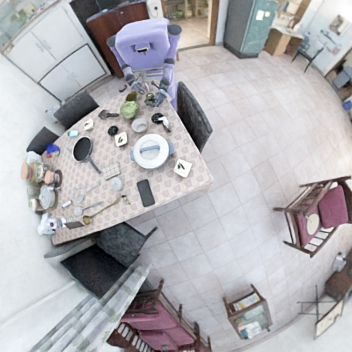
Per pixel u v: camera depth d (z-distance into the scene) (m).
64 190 0.852
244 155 1.520
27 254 0.491
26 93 0.841
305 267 1.106
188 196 1.504
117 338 0.549
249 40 1.305
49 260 0.674
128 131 0.870
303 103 1.560
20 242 0.483
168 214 1.490
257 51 1.580
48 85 1.230
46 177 0.769
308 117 1.509
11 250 0.368
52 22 0.437
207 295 1.254
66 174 0.872
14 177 0.640
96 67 1.540
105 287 0.650
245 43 1.379
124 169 0.828
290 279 1.115
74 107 0.874
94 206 0.808
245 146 1.536
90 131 0.908
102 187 0.823
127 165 0.830
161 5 0.866
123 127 0.880
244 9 0.781
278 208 1.243
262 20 0.842
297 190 1.367
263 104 1.611
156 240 1.451
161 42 0.669
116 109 0.916
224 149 1.553
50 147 0.848
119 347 0.461
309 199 0.959
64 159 0.897
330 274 0.910
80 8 0.575
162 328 0.813
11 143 0.645
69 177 0.864
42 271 0.534
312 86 1.609
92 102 0.934
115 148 0.859
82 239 0.841
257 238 1.338
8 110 0.581
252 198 1.430
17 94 0.683
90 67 1.472
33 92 0.980
